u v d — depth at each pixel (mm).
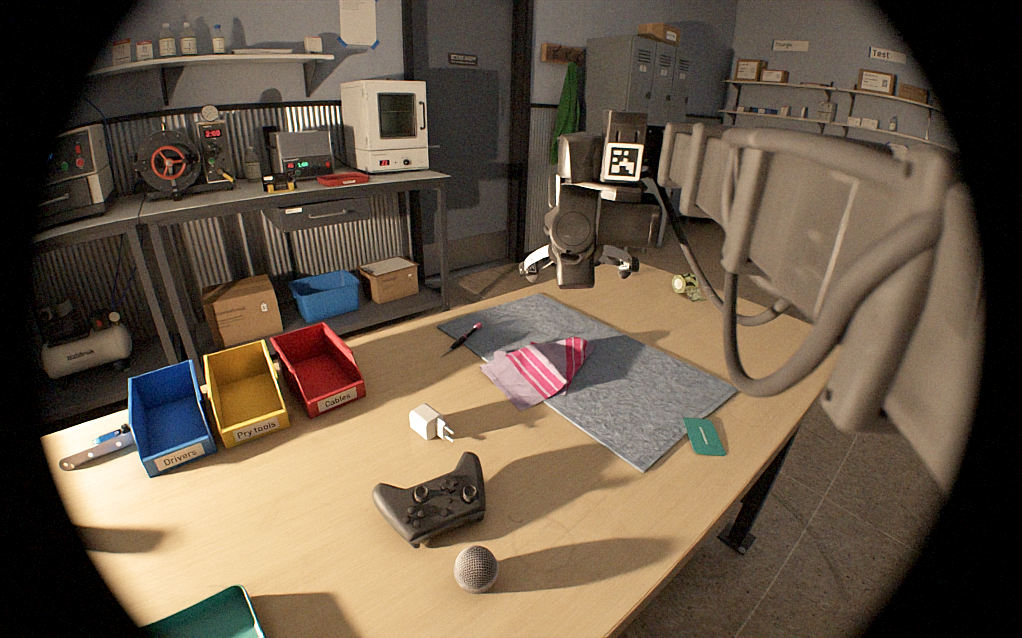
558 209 390
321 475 595
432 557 490
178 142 1592
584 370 853
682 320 1077
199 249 2158
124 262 1937
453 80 2869
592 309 1122
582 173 373
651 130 380
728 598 1135
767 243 139
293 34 2080
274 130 2165
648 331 1019
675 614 1102
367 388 787
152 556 448
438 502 523
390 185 2047
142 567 431
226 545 480
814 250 109
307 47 2028
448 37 2727
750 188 145
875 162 76
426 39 2642
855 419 78
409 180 2100
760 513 1407
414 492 528
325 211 1909
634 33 3632
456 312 1084
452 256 3405
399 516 501
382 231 2822
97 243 1823
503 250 3729
